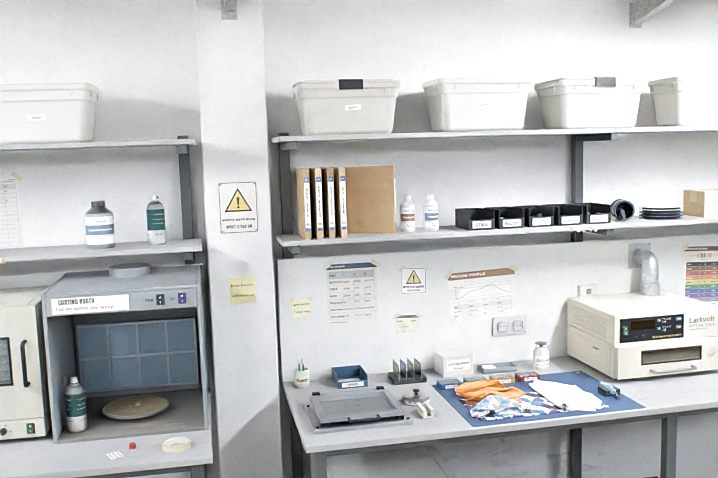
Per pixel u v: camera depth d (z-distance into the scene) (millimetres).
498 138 3247
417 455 2905
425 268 3160
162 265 3022
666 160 3419
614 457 3528
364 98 2775
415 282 3158
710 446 3629
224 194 2891
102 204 2743
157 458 2338
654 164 3409
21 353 2422
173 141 2632
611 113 2988
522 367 3187
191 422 2614
